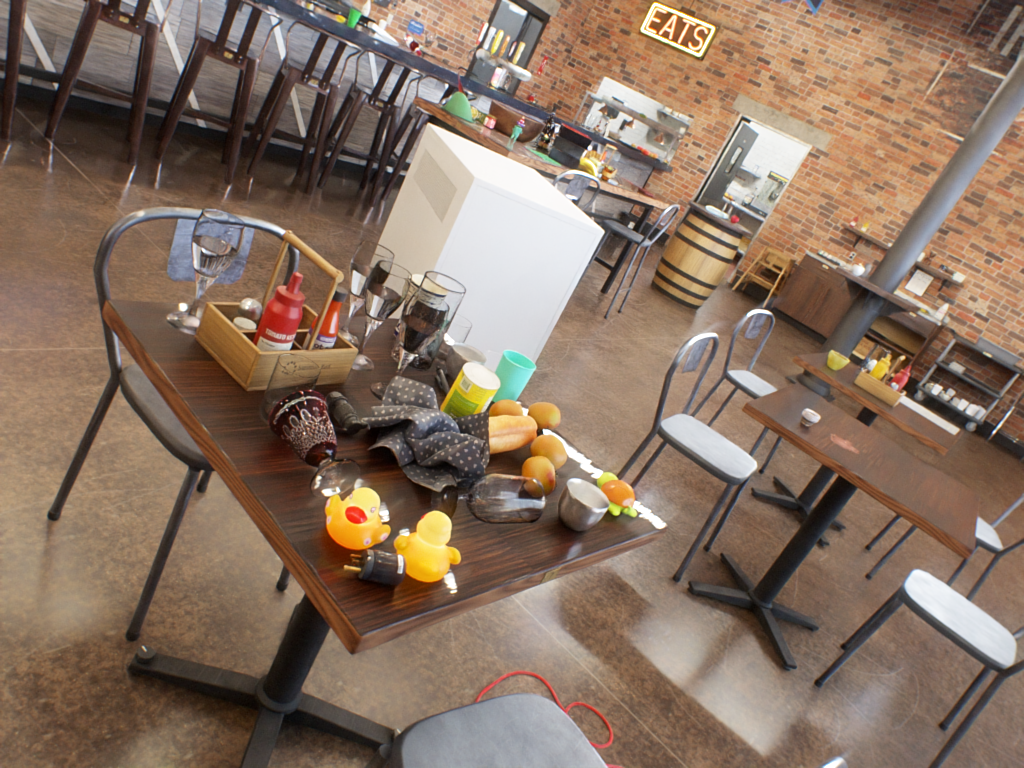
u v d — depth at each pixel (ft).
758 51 34.832
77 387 7.482
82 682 4.890
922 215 20.653
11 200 10.361
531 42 38.114
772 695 8.171
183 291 10.277
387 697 5.867
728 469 9.182
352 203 18.146
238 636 5.745
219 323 4.027
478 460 3.941
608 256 27.540
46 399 7.123
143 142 15.115
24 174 11.285
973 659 11.258
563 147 16.793
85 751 4.528
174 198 13.177
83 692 4.836
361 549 3.244
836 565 12.051
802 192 33.991
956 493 8.816
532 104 24.500
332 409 4.067
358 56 17.612
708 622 8.880
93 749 4.559
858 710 8.666
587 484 4.282
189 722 4.976
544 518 4.152
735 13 35.362
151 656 5.080
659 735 6.848
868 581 12.062
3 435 6.475
